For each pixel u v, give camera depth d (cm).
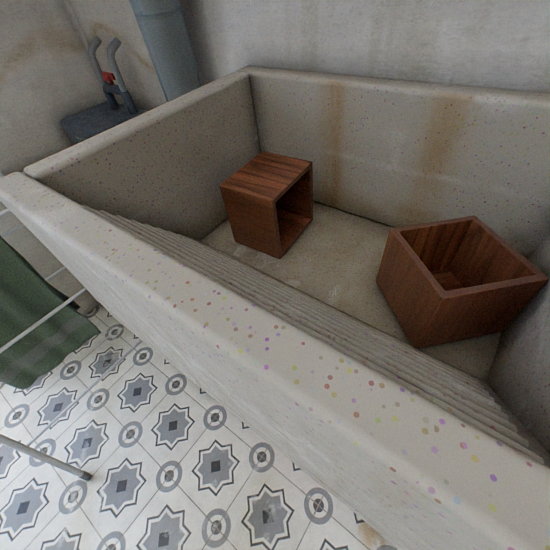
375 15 47.0
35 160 96.2
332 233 67.6
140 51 83.2
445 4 41.7
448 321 41.4
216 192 67.7
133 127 47.6
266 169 59.5
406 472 14.6
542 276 38.6
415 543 25.4
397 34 46.9
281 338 19.9
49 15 86.2
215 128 60.3
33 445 97.7
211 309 22.0
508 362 38.2
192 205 63.5
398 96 48.4
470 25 41.6
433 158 51.6
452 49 44.3
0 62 82.1
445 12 42.2
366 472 18.7
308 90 56.9
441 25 43.3
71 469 84.5
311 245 65.7
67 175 42.4
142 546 78.4
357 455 17.2
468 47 43.1
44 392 109.6
